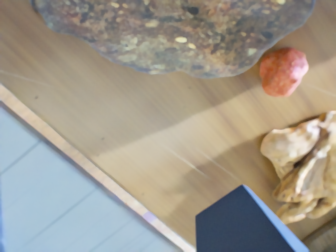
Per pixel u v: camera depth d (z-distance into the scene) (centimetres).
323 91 43.8
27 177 42.9
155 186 43.5
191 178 44.2
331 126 43.9
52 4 31.9
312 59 42.0
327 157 44.8
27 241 45.9
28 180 43.1
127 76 38.3
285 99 43.1
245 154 44.6
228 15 32.8
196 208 45.9
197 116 41.5
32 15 34.4
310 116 44.6
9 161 41.8
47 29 35.1
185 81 39.8
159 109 40.3
